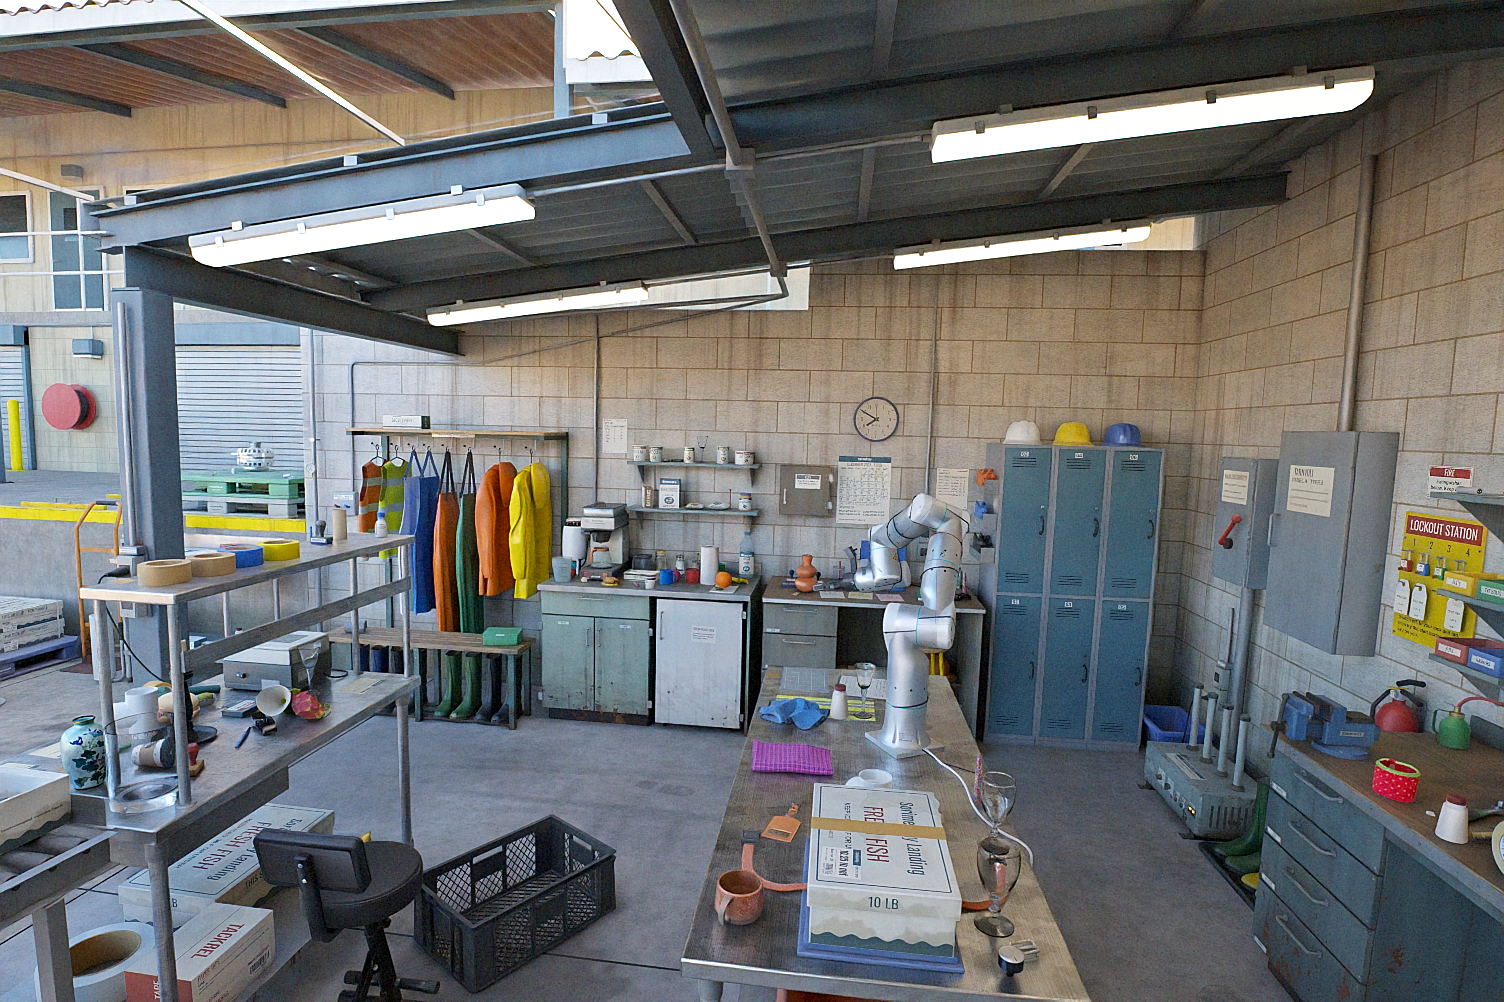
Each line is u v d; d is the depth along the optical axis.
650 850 3.247
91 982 1.939
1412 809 1.933
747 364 4.874
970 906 1.502
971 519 4.702
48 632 5.453
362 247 3.732
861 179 3.233
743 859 1.656
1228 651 4.011
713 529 5.011
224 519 5.478
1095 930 2.767
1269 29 2.155
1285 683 3.519
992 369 4.679
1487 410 2.446
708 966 1.334
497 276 4.209
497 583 4.795
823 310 4.778
